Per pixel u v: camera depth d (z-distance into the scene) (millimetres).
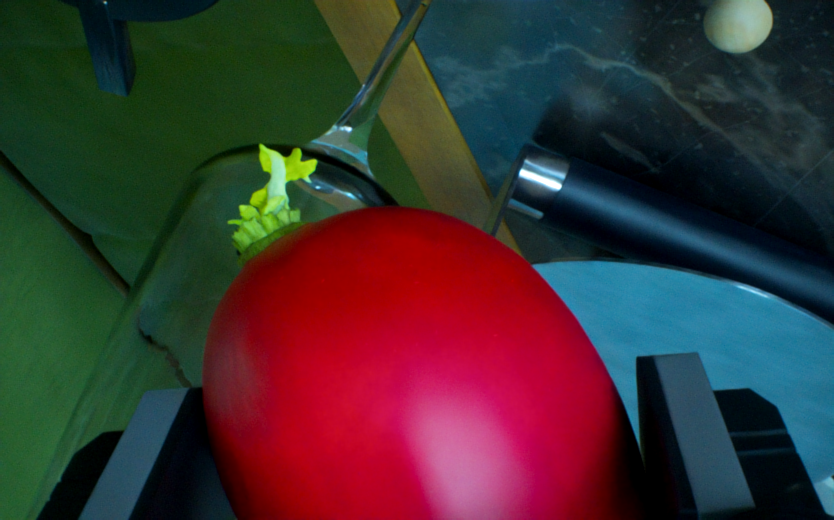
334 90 1007
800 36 387
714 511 118
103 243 1385
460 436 130
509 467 130
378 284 134
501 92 453
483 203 516
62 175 1266
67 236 1374
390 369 130
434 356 131
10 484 1358
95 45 270
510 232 530
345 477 131
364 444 130
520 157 456
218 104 1064
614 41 413
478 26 427
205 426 152
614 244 461
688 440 130
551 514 131
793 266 458
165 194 1226
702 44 402
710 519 118
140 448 139
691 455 127
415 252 137
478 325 134
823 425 429
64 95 1131
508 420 131
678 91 424
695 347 410
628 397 454
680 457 127
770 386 417
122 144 1167
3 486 1351
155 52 1041
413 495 129
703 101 425
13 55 1119
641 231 456
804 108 413
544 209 459
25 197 1316
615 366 437
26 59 1112
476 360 132
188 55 1029
